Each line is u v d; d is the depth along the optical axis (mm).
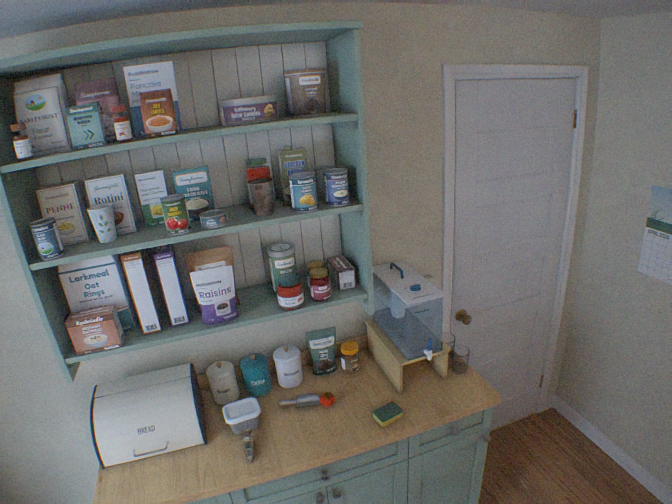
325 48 1400
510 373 2344
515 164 1855
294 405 1560
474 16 1539
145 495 1193
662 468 1810
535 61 1694
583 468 2101
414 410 1483
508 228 1966
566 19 1671
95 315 1206
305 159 1366
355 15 1403
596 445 2233
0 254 1281
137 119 1172
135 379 1471
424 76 1562
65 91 1101
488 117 1715
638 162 1739
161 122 1096
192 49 1229
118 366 1560
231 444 1391
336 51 1315
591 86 1836
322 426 1447
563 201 2016
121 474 1271
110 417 1324
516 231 1990
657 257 1731
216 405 1585
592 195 2039
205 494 1219
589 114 1887
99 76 1203
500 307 2116
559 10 1579
